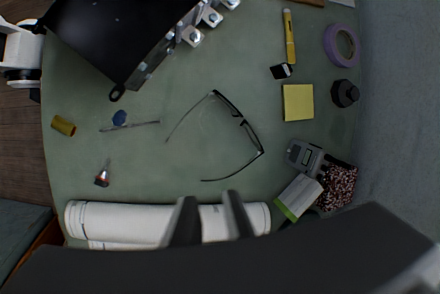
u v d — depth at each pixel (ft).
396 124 1.173
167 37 0.756
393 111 1.196
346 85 1.284
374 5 1.156
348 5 1.192
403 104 1.091
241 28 1.136
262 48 1.195
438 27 0.622
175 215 0.253
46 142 1.047
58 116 0.993
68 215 0.996
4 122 2.770
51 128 1.036
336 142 1.495
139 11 0.674
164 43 0.830
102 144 1.144
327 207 1.374
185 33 0.970
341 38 1.280
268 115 1.316
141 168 1.234
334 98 1.351
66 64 0.964
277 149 1.392
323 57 1.291
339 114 1.437
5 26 0.675
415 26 0.821
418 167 0.961
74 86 1.014
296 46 1.232
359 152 1.590
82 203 1.084
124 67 0.720
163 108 1.173
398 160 1.153
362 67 1.485
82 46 0.652
